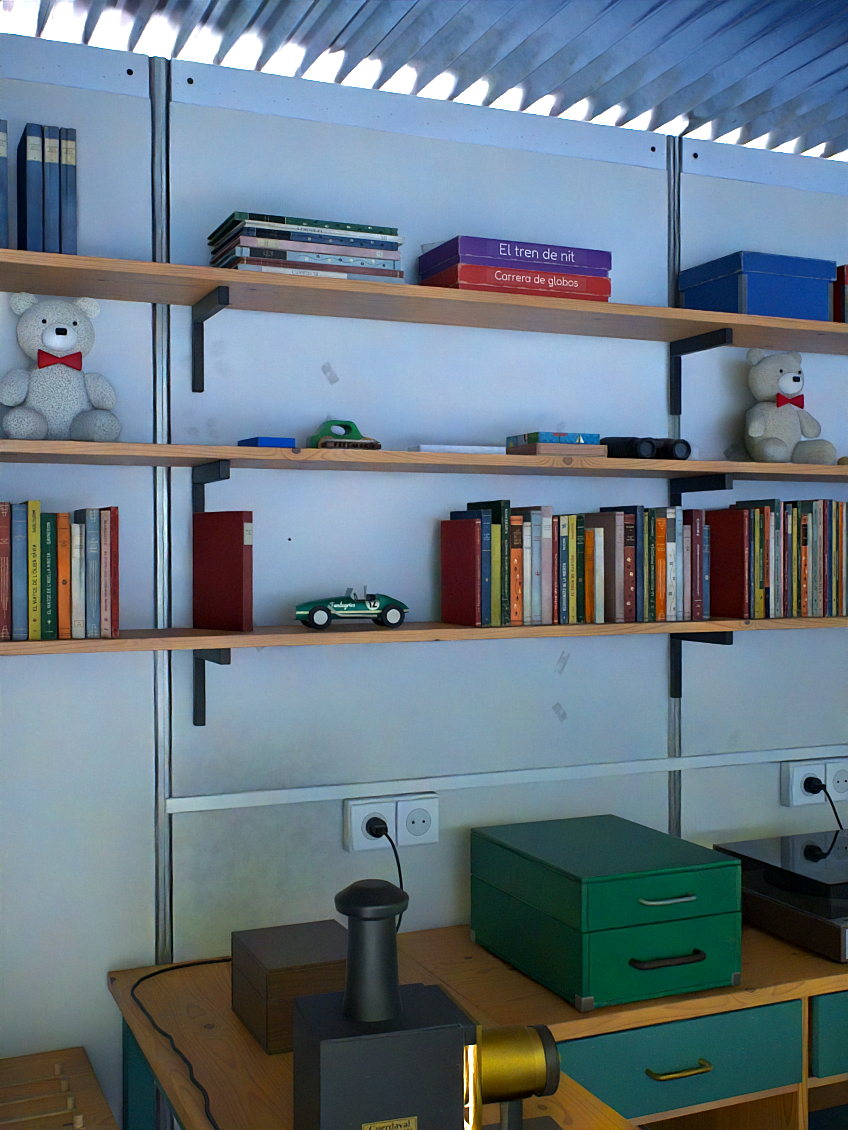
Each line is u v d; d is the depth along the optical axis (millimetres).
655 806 2641
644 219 2620
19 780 2132
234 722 2280
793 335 2554
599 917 1978
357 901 1388
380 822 2327
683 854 2120
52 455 1955
